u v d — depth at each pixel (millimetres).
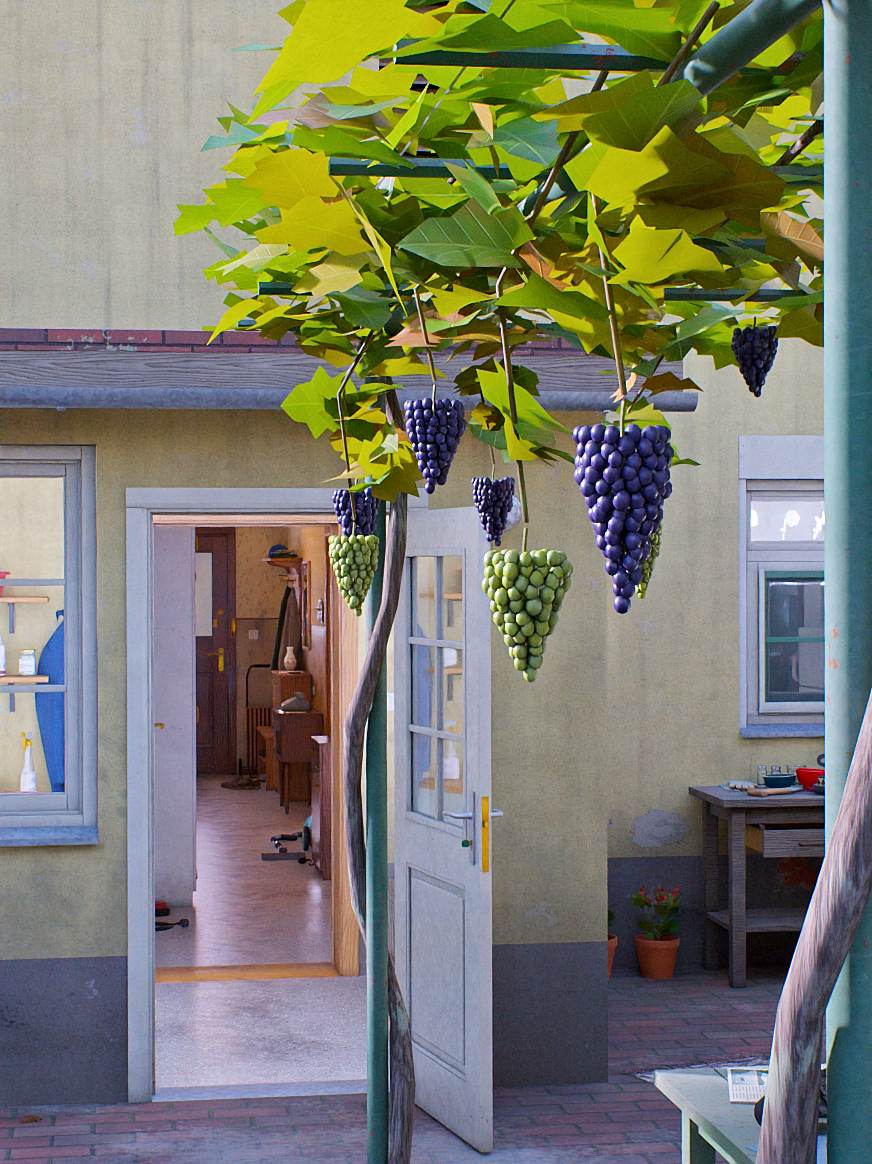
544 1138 7058
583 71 2704
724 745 10082
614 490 2131
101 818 7540
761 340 4537
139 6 9665
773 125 2874
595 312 2169
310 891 12365
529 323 4441
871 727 1746
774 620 10157
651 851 10036
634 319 4378
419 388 7387
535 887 7765
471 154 2932
